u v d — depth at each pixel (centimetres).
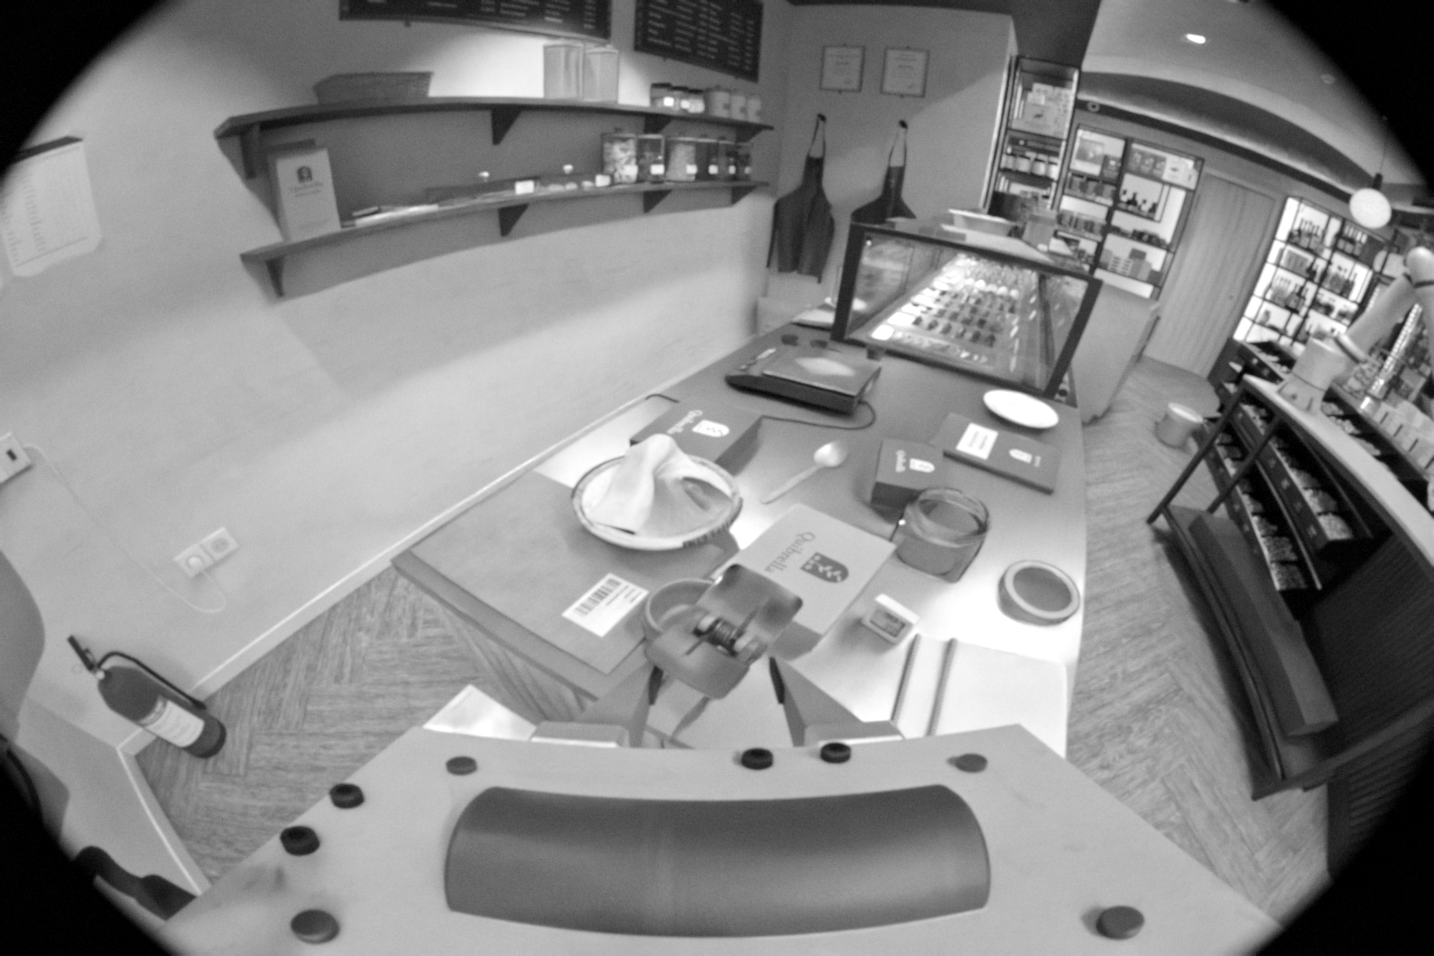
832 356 96.0
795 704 13.2
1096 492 211.5
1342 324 244.8
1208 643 133.7
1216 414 308.9
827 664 45.5
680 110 155.0
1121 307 224.0
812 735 10.5
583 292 187.3
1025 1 123.4
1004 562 57.3
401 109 86.3
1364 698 78.8
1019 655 43.9
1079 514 65.4
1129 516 196.6
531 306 169.0
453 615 57.5
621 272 199.8
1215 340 357.2
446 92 99.0
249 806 79.2
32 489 53.5
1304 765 73.3
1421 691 54.9
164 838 57.9
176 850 57.5
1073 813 5.6
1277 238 259.0
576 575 53.4
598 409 229.2
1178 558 172.6
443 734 9.1
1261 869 58.9
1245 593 125.4
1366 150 147.7
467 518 59.9
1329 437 98.9
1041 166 205.9
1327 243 231.7
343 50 69.5
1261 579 129.0
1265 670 103.7
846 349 112.2
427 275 128.7
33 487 53.7
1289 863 56.0
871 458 75.2
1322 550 116.5
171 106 47.5
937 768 7.9
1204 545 155.2
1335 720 74.9
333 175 89.6
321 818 5.3
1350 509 117.0
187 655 96.8
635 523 53.6
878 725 10.7
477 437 174.6
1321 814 64.7
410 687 121.0
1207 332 358.3
